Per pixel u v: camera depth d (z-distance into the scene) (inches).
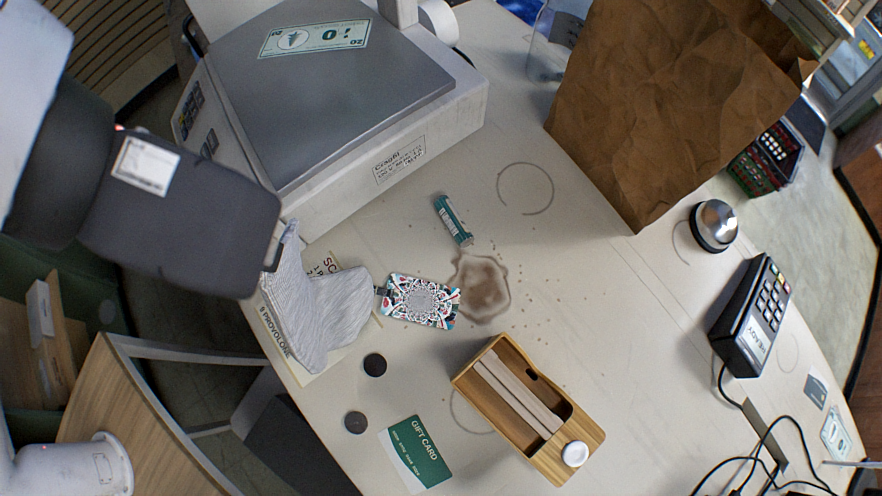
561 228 17.67
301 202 13.31
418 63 15.16
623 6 10.73
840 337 49.98
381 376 14.79
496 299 16.24
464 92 15.42
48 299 28.30
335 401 14.25
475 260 16.91
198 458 14.27
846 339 49.72
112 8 41.62
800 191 63.62
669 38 10.06
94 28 40.97
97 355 14.75
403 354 15.19
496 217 17.75
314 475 33.71
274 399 36.73
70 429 12.25
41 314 25.65
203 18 15.78
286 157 13.15
